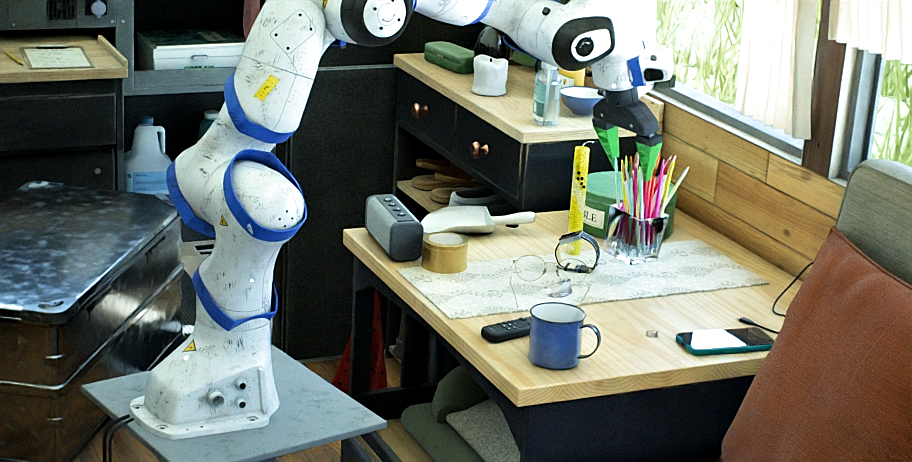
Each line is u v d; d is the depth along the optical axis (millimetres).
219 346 2405
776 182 2985
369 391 3175
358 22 2314
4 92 4233
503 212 3550
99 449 3467
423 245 2864
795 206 2937
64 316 3252
